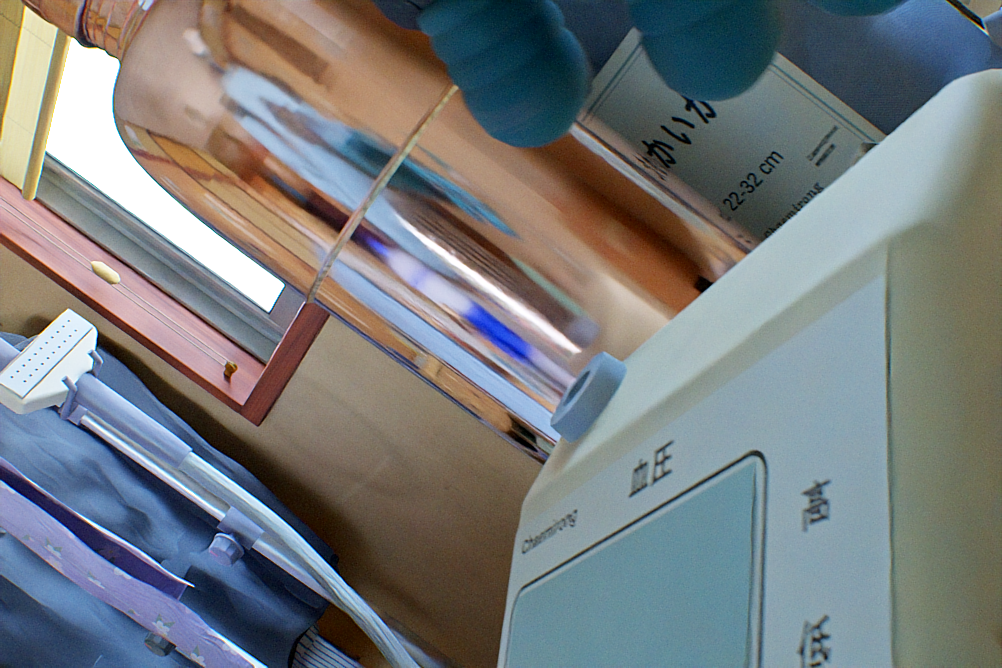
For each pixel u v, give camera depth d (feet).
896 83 1.026
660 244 0.881
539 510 0.736
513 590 0.733
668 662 0.518
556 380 0.882
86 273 5.444
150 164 0.917
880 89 1.024
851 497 0.430
